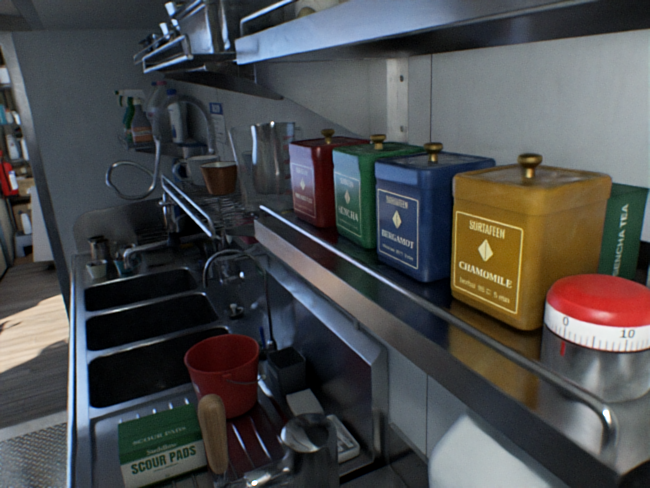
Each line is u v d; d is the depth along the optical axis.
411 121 0.749
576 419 0.274
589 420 0.273
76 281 2.102
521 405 0.289
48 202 2.353
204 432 0.581
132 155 2.466
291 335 1.354
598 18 0.458
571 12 0.481
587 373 0.284
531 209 0.335
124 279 2.106
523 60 0.544
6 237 5.236
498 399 0.306
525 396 0.296
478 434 0.392
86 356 1.495
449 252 0.461
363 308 0.452
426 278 0.459
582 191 0.349
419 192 0.437
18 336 3.623
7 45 2.126
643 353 0.275
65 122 2.300
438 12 0.290
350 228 0.586
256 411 1.209
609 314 0.271
